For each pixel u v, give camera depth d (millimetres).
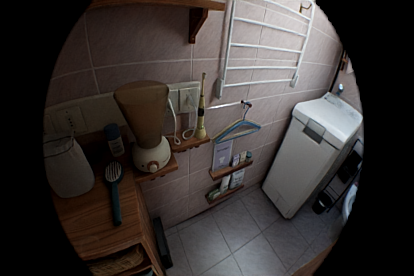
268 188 1397
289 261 1011
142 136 525
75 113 412
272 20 613
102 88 447
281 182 1238
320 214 1313
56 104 385
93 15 333
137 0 292
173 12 433
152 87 511
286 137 1118
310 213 1323
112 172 451
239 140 979
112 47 404
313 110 938
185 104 596
